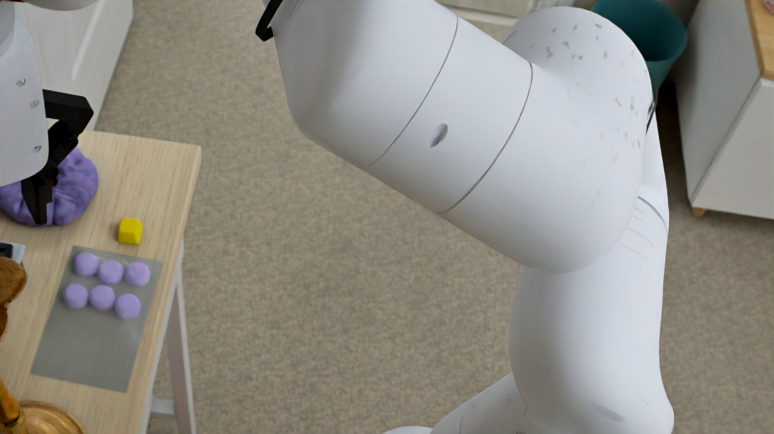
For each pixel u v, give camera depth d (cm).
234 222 201.5
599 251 47.4
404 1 44.1
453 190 45.7
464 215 46.8
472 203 46.0
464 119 44.1
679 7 222.7
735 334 199.9
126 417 93.3
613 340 52.3
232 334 187.1
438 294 197.4
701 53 208.9
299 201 206.3
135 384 95.3
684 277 206.6
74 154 106.9
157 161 110.9
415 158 44.9
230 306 190.4
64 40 177.7
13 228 103.6
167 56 225.0
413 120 43.9
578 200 45.8
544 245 47.0
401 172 45.8
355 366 186.3
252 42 230.4
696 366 194.5
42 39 164.8
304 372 184.4
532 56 50.4
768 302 205.5
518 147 44.8
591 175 45.8
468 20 242.9
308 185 208.9
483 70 44.6
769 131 184.1
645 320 54.1
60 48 176.1
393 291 196.6
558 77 48.4
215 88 221.1
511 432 63.5
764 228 216.9
